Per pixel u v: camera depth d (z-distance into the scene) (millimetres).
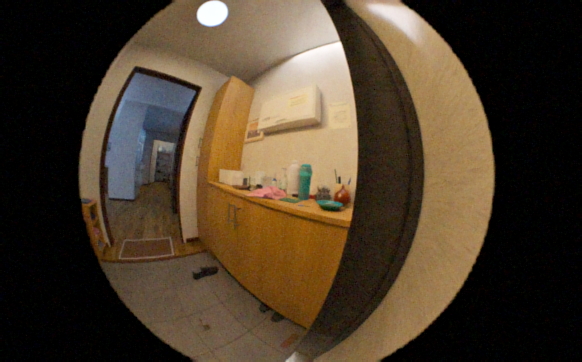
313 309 309
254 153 1141
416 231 116
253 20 485
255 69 1218
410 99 127
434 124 77
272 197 547
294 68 950
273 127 914
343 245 305
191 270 668
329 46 725
